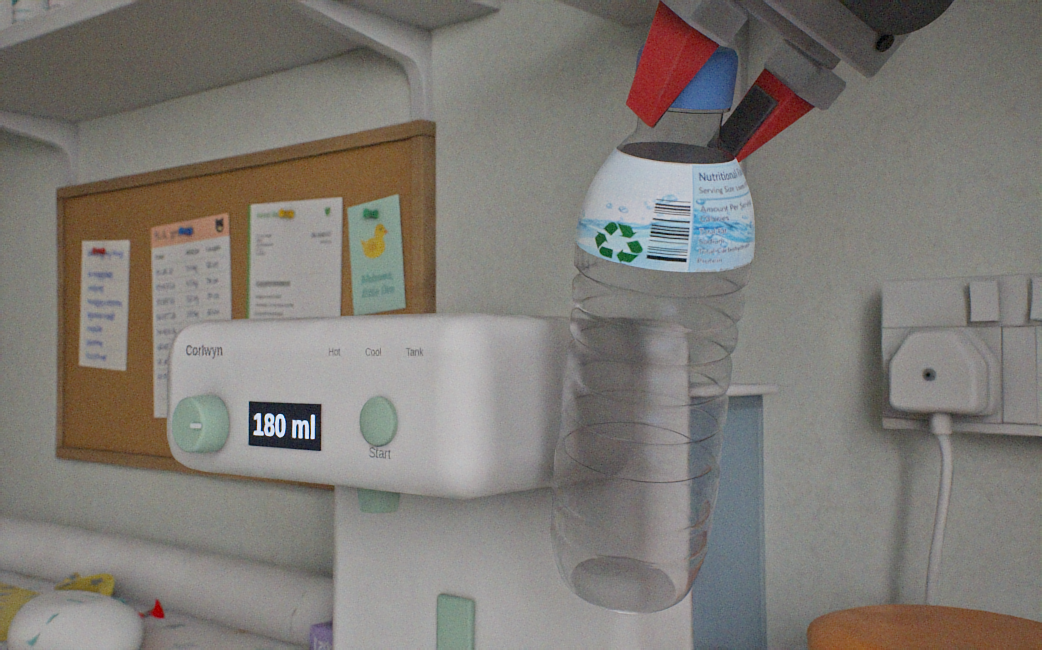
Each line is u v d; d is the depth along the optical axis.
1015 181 0.643
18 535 1.248
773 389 0.630
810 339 0.723
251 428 0.500
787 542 0.734
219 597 0.977
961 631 0.530
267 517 1.122
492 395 0.429
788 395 0.733
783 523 0.736
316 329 0.480
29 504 1.457
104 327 1.312
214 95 1.188
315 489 1.071
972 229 0.657
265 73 1.117
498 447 0.430
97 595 0.822
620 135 0.827
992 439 0.649
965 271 0.660
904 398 0.617
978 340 0.613
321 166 1.046
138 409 1.262
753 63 0.754
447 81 0.952
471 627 0.556
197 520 1.205
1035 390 0.603
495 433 0.429
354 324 0.467
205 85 1.172
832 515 0.713
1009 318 0.611
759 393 0.619
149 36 0.999
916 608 0.574
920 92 0.679
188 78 1.144
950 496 0.616
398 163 0.974
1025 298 0.606
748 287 0.754
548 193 0.874
